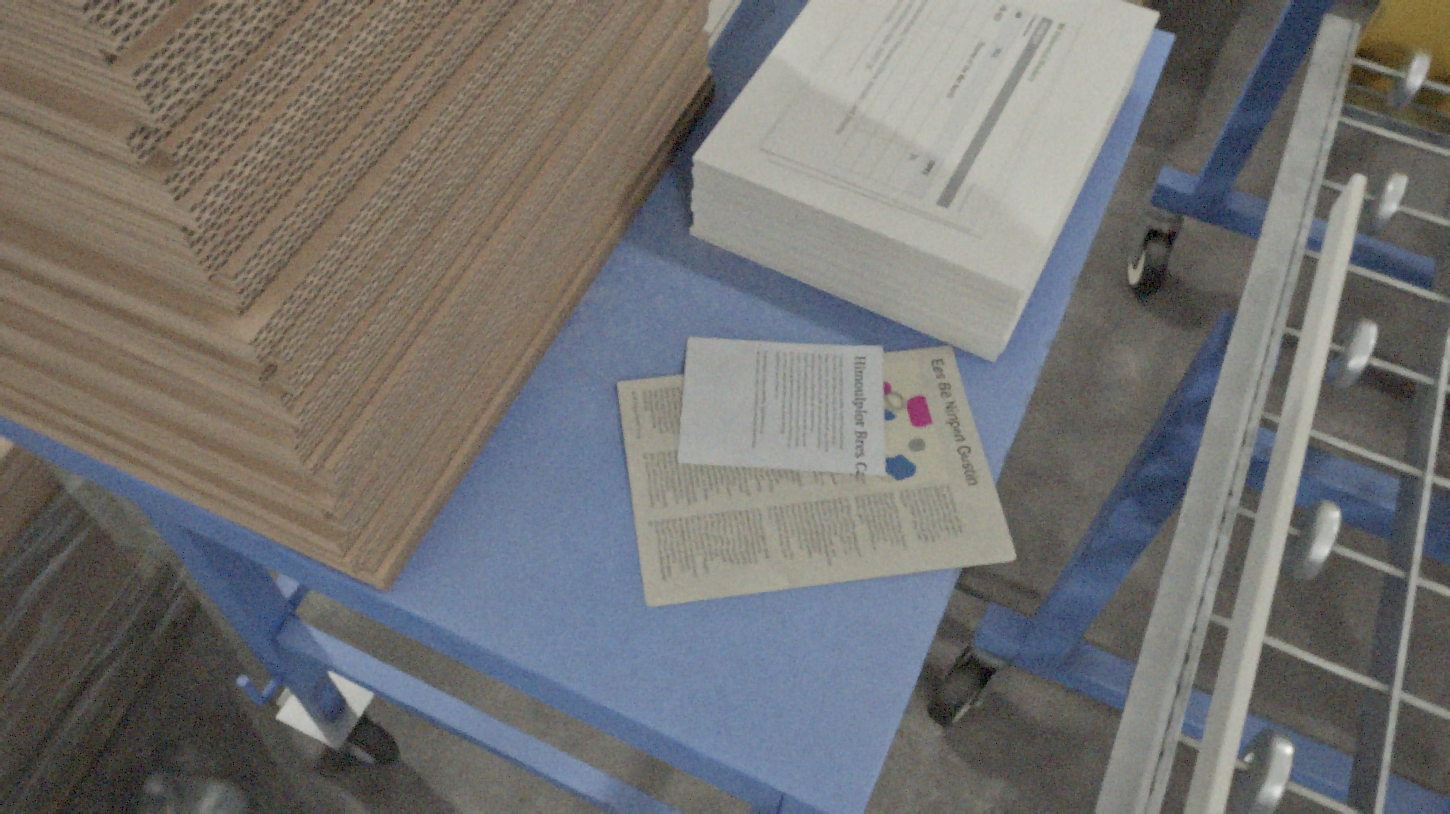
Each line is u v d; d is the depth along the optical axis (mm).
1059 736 1439
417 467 644
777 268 783
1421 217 839
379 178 495
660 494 691
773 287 777
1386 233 1900
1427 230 1906
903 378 740
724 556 671
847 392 733
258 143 414
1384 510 890
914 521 686
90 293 475
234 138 408
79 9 322
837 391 733
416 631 673
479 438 694
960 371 746
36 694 1258
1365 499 890
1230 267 1851
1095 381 1726
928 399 733
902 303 753
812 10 821
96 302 491
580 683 629
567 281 745
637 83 721
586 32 631
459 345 622
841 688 631
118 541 1540
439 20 504
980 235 714
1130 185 1939
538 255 686
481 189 580
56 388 601
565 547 671
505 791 1383
